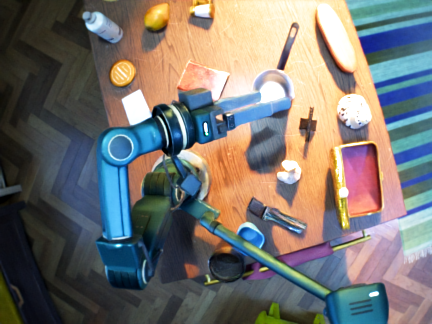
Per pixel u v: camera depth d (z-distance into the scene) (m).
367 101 0.886
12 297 1.438
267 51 0.885
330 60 0.883
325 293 0.605
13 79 1.809
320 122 0.892
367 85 0.884
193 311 1.852
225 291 1.841
